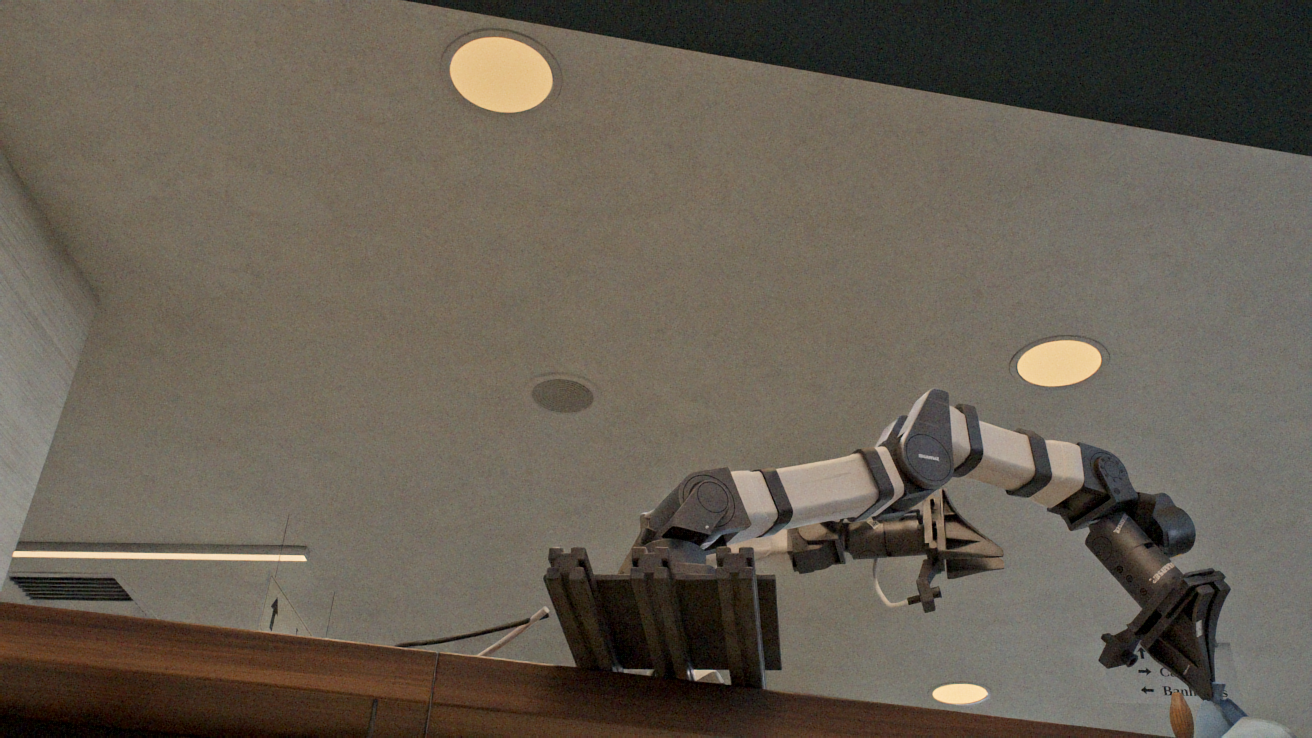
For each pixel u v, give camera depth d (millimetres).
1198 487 4278
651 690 1265
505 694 1239
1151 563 1500
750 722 1266
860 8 2098
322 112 3108
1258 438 4031
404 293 3651
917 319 3635
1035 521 4507
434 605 5282
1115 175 3151
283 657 1221
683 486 1303
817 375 3873
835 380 3889
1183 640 1481
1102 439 4076
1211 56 2144
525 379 3962
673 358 3838
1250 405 3892
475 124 3115
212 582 5206
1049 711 5870
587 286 3587
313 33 2915
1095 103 2236
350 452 4354
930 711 1304
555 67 2952
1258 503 4340
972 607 5065
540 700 1242
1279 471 4176
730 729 1259
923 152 3119
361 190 3320
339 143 3189
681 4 2108
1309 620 5015
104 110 3139
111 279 3665
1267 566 4686
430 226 3418
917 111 3015
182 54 2984
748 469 4320
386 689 1222
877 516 1458
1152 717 5868
